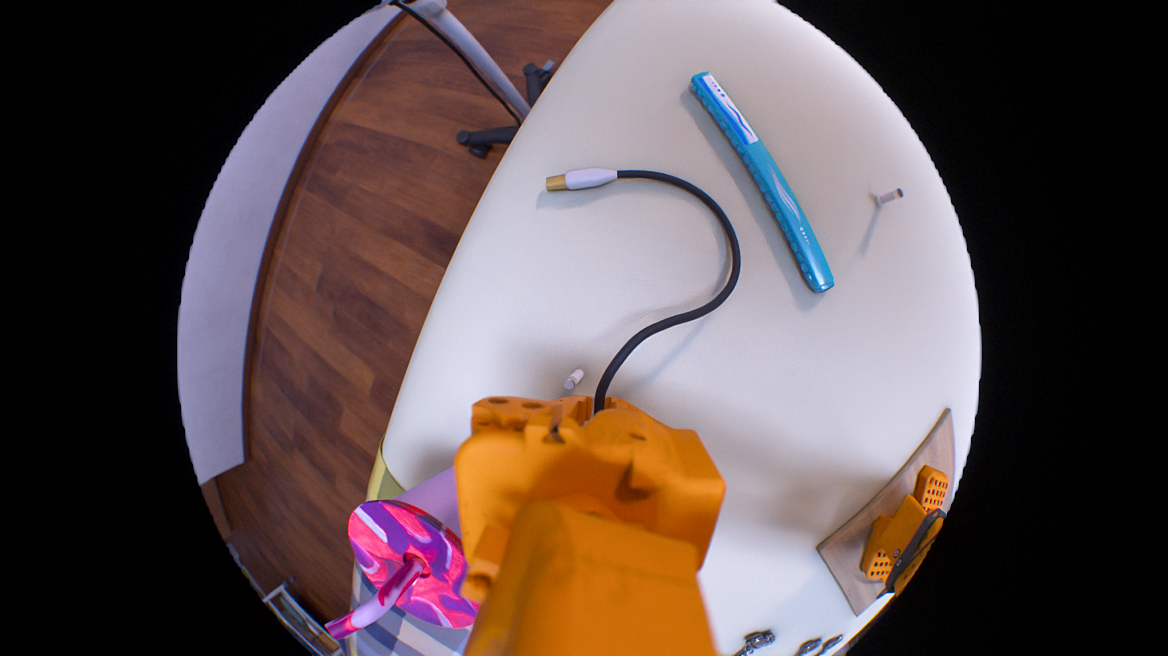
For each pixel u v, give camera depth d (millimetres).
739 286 201
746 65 175
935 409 177
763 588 223
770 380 205
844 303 188
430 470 261
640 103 195
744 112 183
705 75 172
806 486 208
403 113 906
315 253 1038
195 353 786
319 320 1067
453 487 202
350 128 951
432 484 201
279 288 1103
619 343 220
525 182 220
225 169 555
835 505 204
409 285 973
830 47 145
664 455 84
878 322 184
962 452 165
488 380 239
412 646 319
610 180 201
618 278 214
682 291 208
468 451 80
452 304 244
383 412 1054
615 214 209
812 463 205
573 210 213
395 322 999
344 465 1136
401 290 980
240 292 999
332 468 1156
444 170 906
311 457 1180
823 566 211
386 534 167
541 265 222
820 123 171
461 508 84
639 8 183
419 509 163
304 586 1471
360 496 1143
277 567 1556
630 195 206
